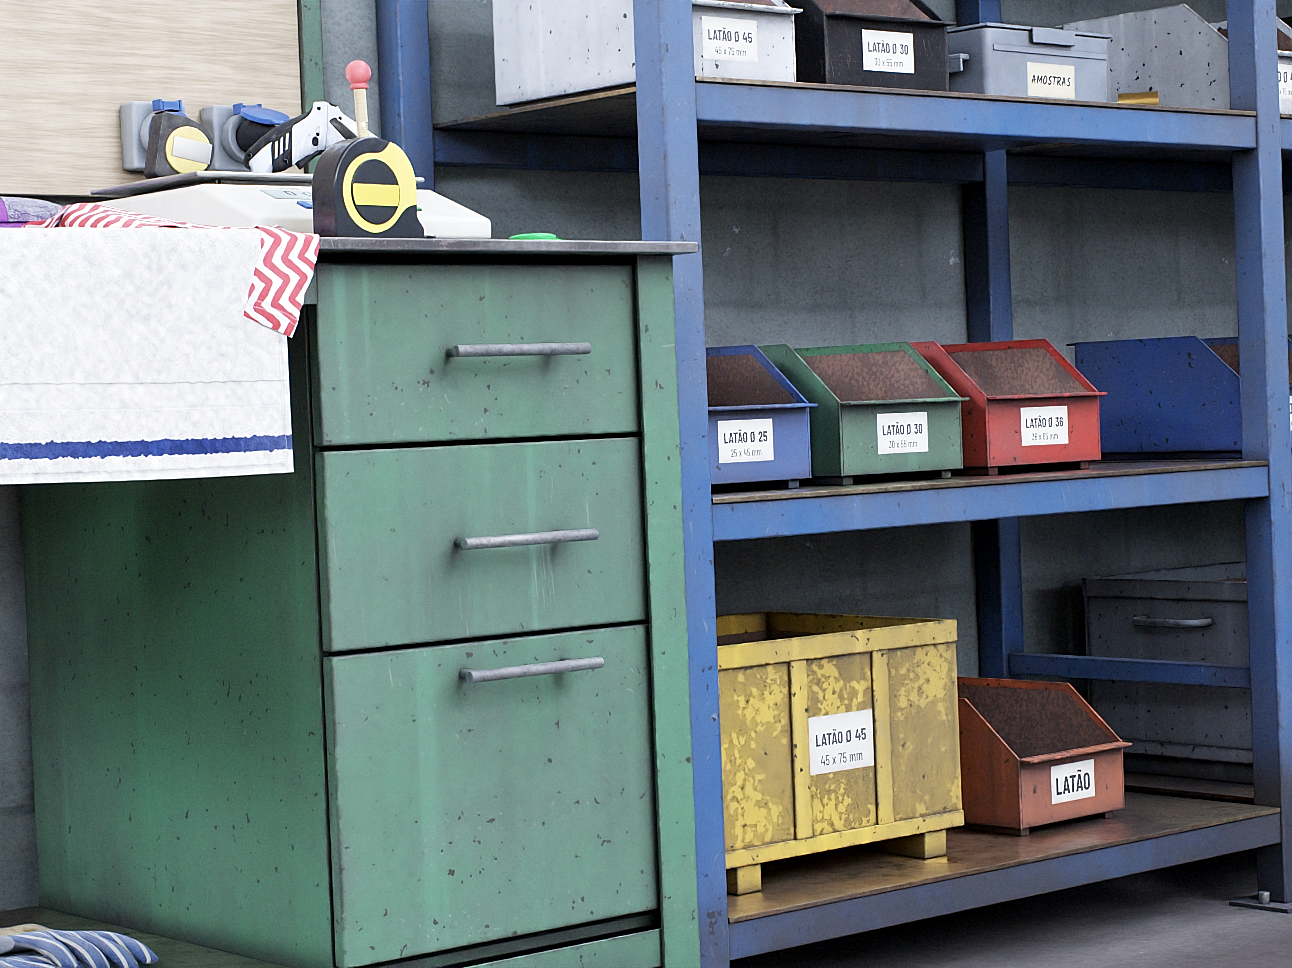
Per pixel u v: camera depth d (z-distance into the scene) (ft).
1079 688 14.250
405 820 8.856
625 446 9.464
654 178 10.080
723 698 10.620
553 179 12.037
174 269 8.145
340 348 8.710
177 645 9.406
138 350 8.064
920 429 11.348
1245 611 12.973
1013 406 11.721
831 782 10.989
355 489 8.742
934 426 11.406
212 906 9.305
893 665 11.221
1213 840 12.056
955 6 13.691
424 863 8.903
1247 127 12.252
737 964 11.599
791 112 10.454
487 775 9.070
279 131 9.889
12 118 10.269
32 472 7.838
